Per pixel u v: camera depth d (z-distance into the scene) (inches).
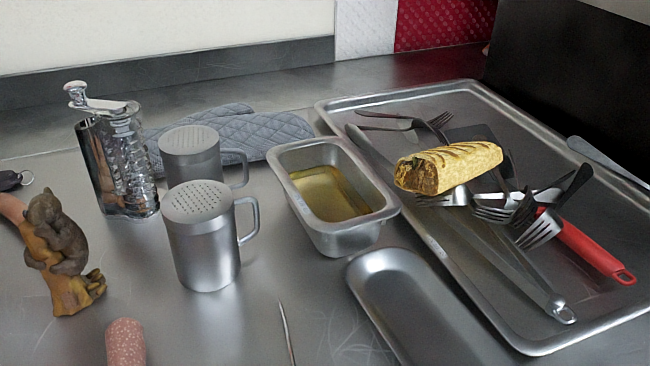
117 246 21.18
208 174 21.71
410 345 17.13
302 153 23.74
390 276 19.88
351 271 19.38
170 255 20.77
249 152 26.42
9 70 31.01
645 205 23.56
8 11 29.16
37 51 31.04
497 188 25.07
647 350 16.99
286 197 23.34
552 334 17.54
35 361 16.35
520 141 29.11
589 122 27.91
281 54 37.12
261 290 19.23
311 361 16.60
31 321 17.74
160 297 18.84
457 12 41.10
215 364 16.44
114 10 31.45
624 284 18.50
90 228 22.13
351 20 37.89
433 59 40.18
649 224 22.78
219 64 35.72
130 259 20.53
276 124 28.47
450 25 41.57
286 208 23.56
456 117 31.55
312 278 19.80
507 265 19.45
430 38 41.55
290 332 17.59
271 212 23.29
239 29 35.30
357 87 35.32
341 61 39.49
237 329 17.66
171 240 17.95
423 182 21.58
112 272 19.89
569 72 28.52
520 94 32.78
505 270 19.64
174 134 21.84
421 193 21.83
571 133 29.34
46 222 15.84
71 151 27.63
